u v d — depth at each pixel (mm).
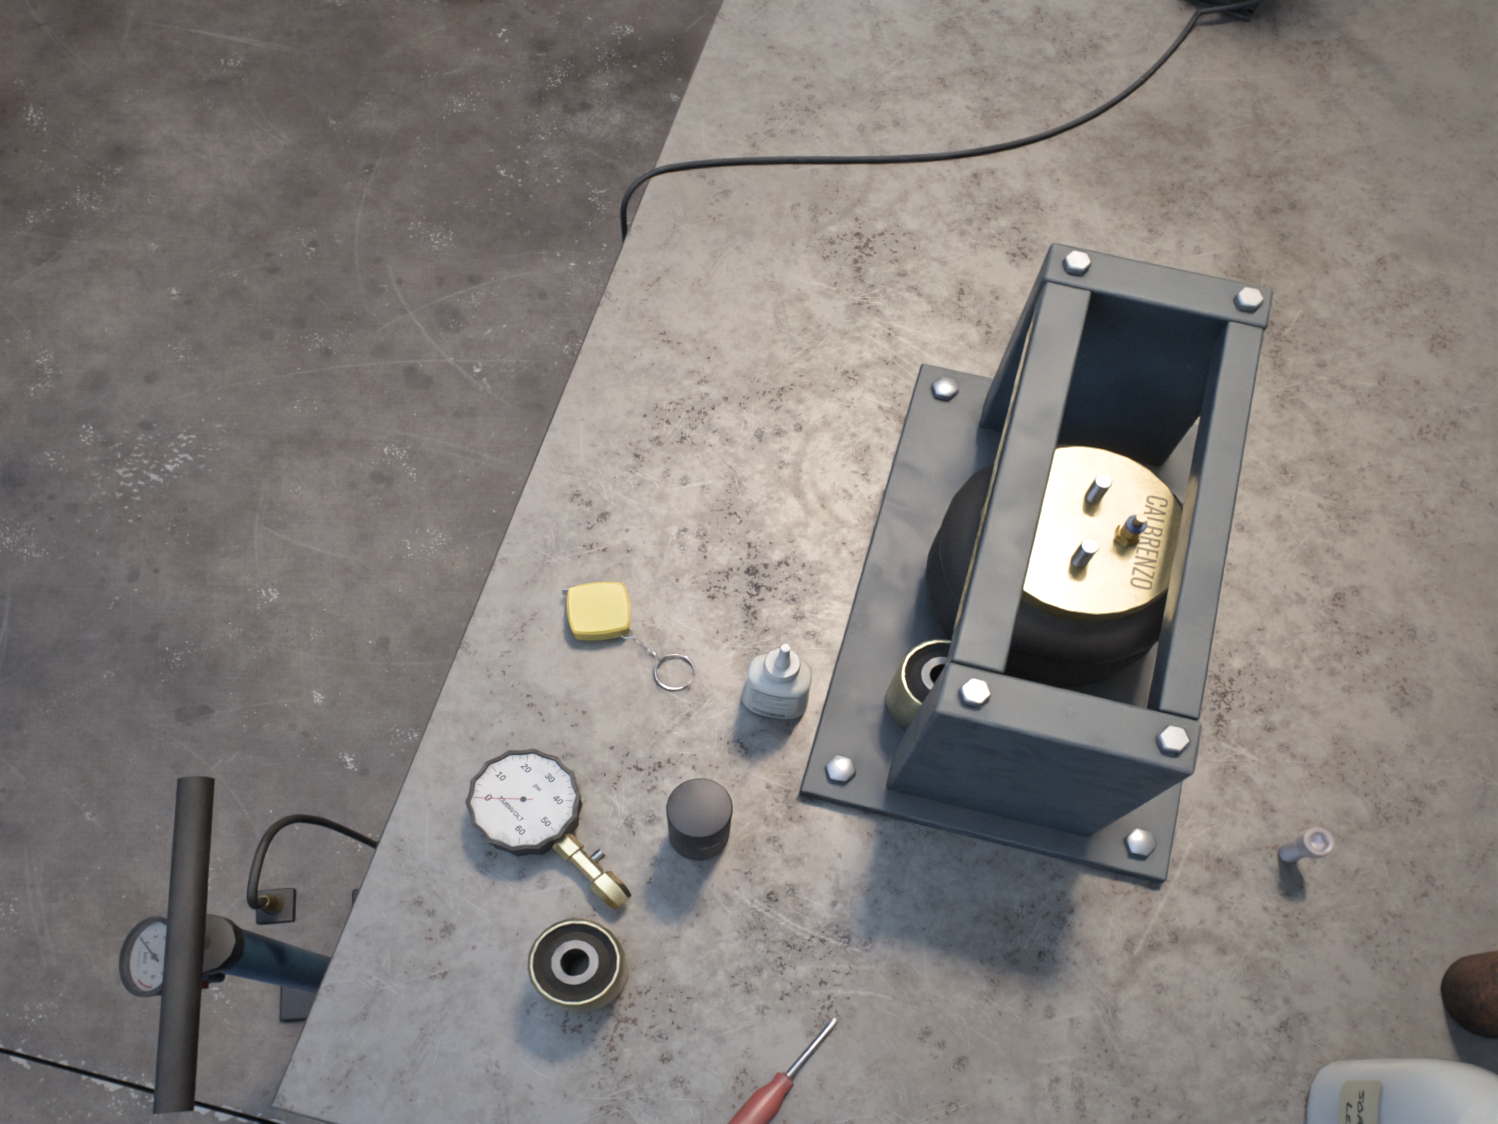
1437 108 1075
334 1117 758
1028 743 665
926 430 931
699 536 908
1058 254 766
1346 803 846
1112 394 852
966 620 675
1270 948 809
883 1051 779
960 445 927
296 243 2068
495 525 1886
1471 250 1020
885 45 1086
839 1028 784
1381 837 837
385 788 1733
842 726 845
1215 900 819
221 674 1789
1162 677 670
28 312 2006
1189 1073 779
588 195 2119
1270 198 1035
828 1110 766
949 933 807
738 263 997
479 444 1937
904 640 869
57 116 2154
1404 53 1098
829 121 1053
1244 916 816
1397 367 976
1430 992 801
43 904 1664
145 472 1905
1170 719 657
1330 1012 795
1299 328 987
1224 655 883
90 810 1712
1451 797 849
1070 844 819
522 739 848
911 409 938
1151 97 1072
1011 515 699
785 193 1024
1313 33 1104
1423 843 837
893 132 1051
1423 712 871
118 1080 1603
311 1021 778
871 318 981
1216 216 1026
